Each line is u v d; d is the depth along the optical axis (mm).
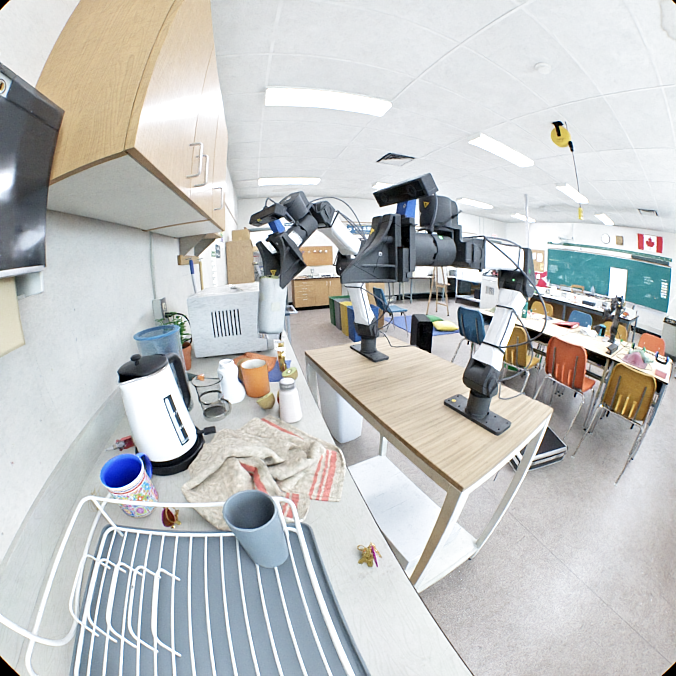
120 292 665
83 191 270
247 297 1037
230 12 563
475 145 2638
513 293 548
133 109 194
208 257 2322
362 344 1073
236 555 270
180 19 152
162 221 750
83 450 345
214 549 272
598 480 972
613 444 1204
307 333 4643
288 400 614
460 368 913
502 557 779
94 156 195
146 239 868
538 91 1082
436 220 386
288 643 142
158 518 303
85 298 458
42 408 253
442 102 1764
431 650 123
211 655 94
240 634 143
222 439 501
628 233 3759
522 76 983
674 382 1538
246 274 3847
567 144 1445
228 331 1047
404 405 701
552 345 1599
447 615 561
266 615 169
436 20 682
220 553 267
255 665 96
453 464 462
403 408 687
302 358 3510
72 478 273
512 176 3489
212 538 291
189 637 109
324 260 6903
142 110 203
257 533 212
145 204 497
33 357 249
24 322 226
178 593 178
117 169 258
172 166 393
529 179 3385
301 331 4775
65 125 144
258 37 873
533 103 1289
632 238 3666
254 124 2248
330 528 340
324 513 371
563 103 1067
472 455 478
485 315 2729
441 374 875
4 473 103
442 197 374
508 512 1045
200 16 211
